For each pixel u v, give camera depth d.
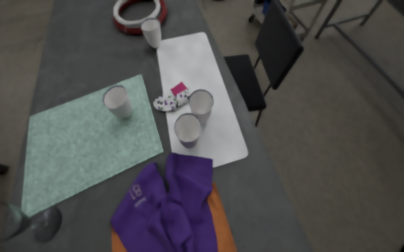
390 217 1.185
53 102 0.622
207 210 0.453
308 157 1.385
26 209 0.460
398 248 1.095
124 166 0.509
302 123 1.525
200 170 0.499
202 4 2.381
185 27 0.806
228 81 0.655
